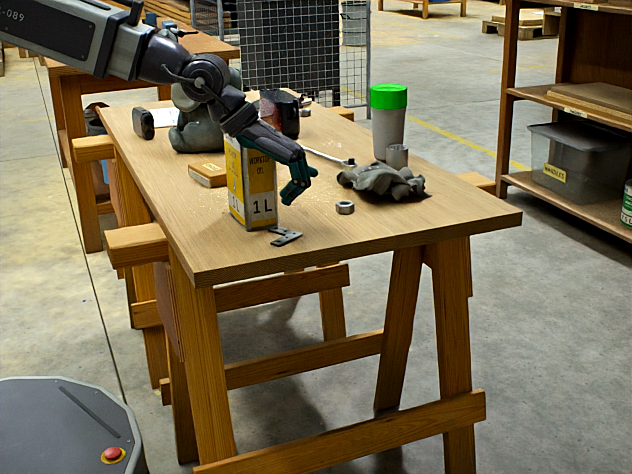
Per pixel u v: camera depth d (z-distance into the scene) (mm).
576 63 3260
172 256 1297
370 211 1329
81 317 2456
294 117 1773
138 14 1090
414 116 4938
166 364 2058
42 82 6499
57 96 3896
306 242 1206
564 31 3228
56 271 2798
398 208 1340
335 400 1995
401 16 10558
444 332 1535
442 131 4564
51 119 5148
